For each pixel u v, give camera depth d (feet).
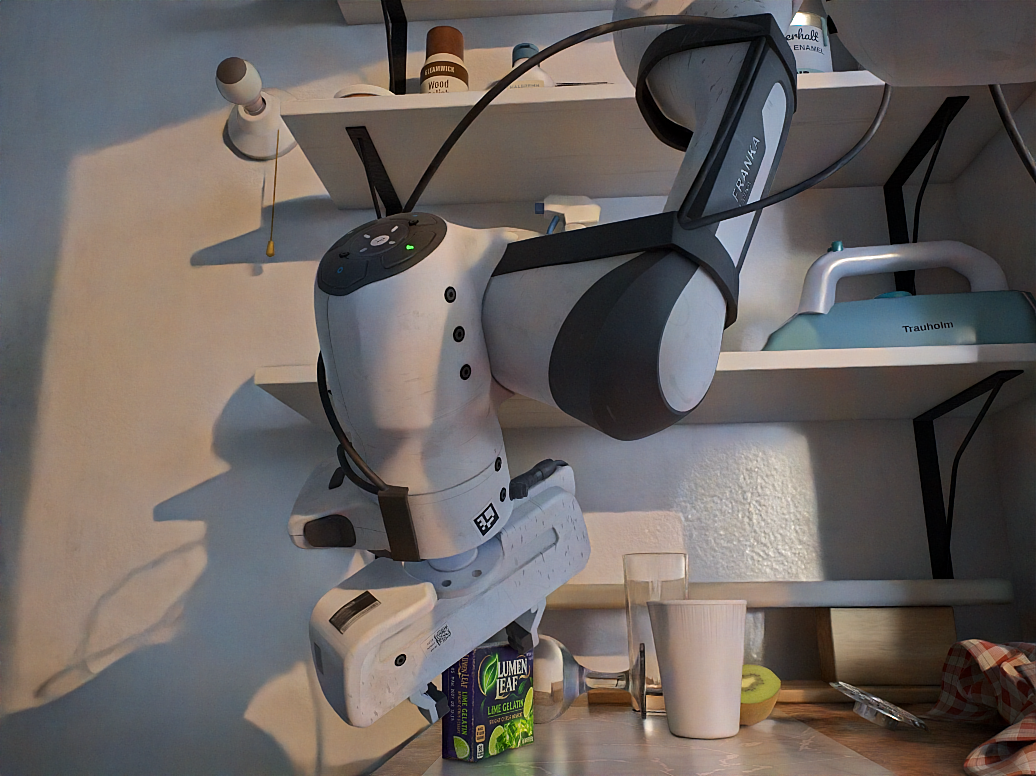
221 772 3.350
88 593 3.564
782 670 3.291
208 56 4.172
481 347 1.476
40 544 3.631
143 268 3.915
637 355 1.358
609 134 3.307
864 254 3.044
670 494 3.487
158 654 3.481
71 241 3.977
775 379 2.844
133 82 4.167
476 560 1.728
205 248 3.917
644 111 1.766
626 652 3.349
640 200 3.817
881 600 2.903
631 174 3.618
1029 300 2.851
